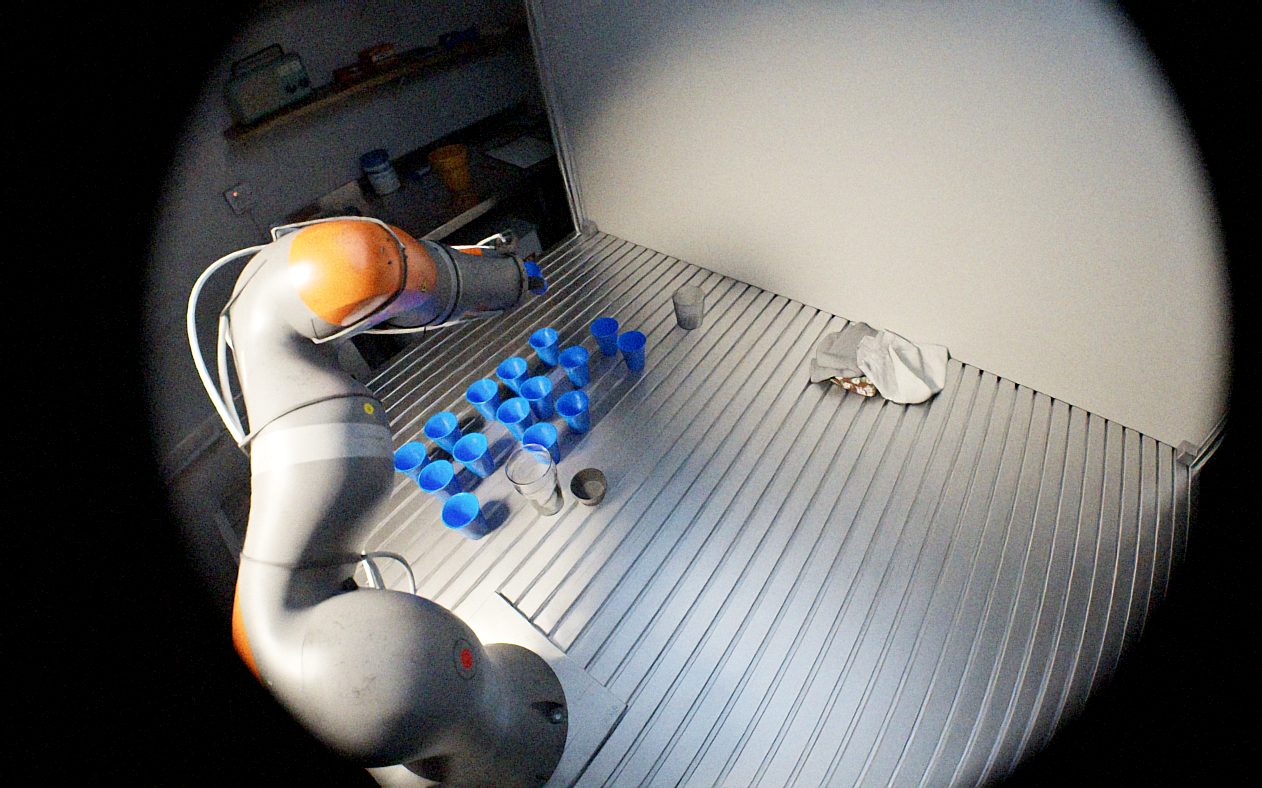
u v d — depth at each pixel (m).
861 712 0.646
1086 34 0.619
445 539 0.871
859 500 0.890
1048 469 0.900
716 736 0.633
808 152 1.033
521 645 0.721
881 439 0.984
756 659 0.717
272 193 1.475
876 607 0.751
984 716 0.612
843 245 1.125
